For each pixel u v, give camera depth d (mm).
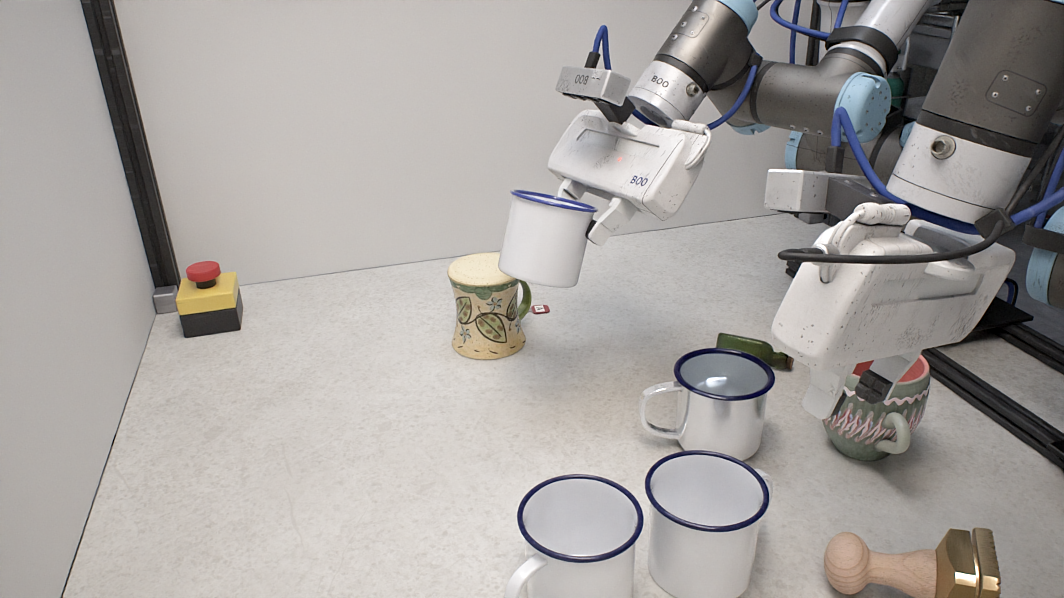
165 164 1021
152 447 774
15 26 681
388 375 880
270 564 626
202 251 1081
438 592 594
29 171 667
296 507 687
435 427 787
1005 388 810
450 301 1044
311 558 631
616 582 538
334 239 1121
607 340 933
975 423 758
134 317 934
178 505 695
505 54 1072
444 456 744
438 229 1155
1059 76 399
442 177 1123
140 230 1019
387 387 858
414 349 931
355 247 1134
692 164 680
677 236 1220
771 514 657
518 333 919
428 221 1146
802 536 632
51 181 717
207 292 969
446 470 725
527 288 951
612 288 1061
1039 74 397
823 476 697
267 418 813
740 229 1237
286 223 1094
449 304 1036
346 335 969
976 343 894
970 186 421
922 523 640
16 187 634
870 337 437
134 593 604
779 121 771
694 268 1110
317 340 960
